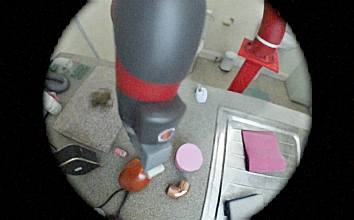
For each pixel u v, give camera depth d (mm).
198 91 462
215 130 404
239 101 483
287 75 1864
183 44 99
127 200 279
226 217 270
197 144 377
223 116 437
